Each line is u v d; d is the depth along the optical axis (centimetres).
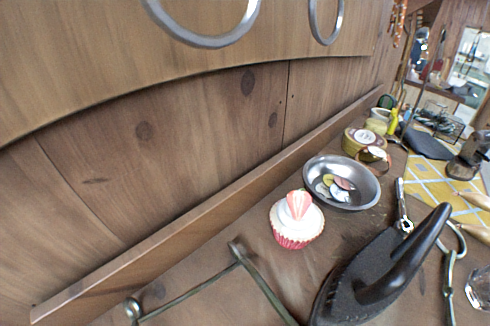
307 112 31.5
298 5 15.3
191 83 14.3
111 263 14.3
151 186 16.2
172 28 6.2
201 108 16.3
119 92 9.3
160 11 5.5
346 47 27.4
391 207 24.9
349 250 20.4
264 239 22.7
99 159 11.7
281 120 26.7
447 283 13.3
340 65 33.2
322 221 19.9
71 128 9.4
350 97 47.4
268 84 21.0
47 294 11.3
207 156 19.7
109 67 8.2
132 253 15.4
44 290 11.0
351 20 24.4
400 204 23.2
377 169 32.5
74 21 5.8
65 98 7.3
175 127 15.3
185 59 11.2
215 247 22.0
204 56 12.0
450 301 11.6
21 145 7.3
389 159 27.9
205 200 22.9
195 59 11.7
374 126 41.3
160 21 5.8
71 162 10.2
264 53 15.7
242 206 24.6
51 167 9.2
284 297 16.8
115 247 15.8
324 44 14.5
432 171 30.6
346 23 23.7
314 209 19.5
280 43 16.4
